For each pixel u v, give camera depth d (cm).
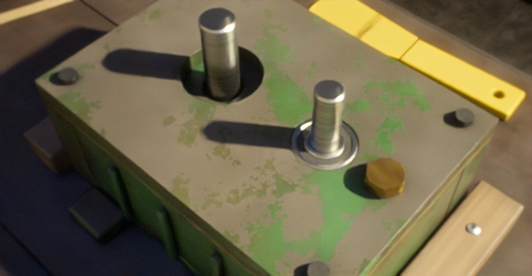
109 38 38.3
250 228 30.3
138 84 36.0
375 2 53.5
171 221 34.5
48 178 42.7
